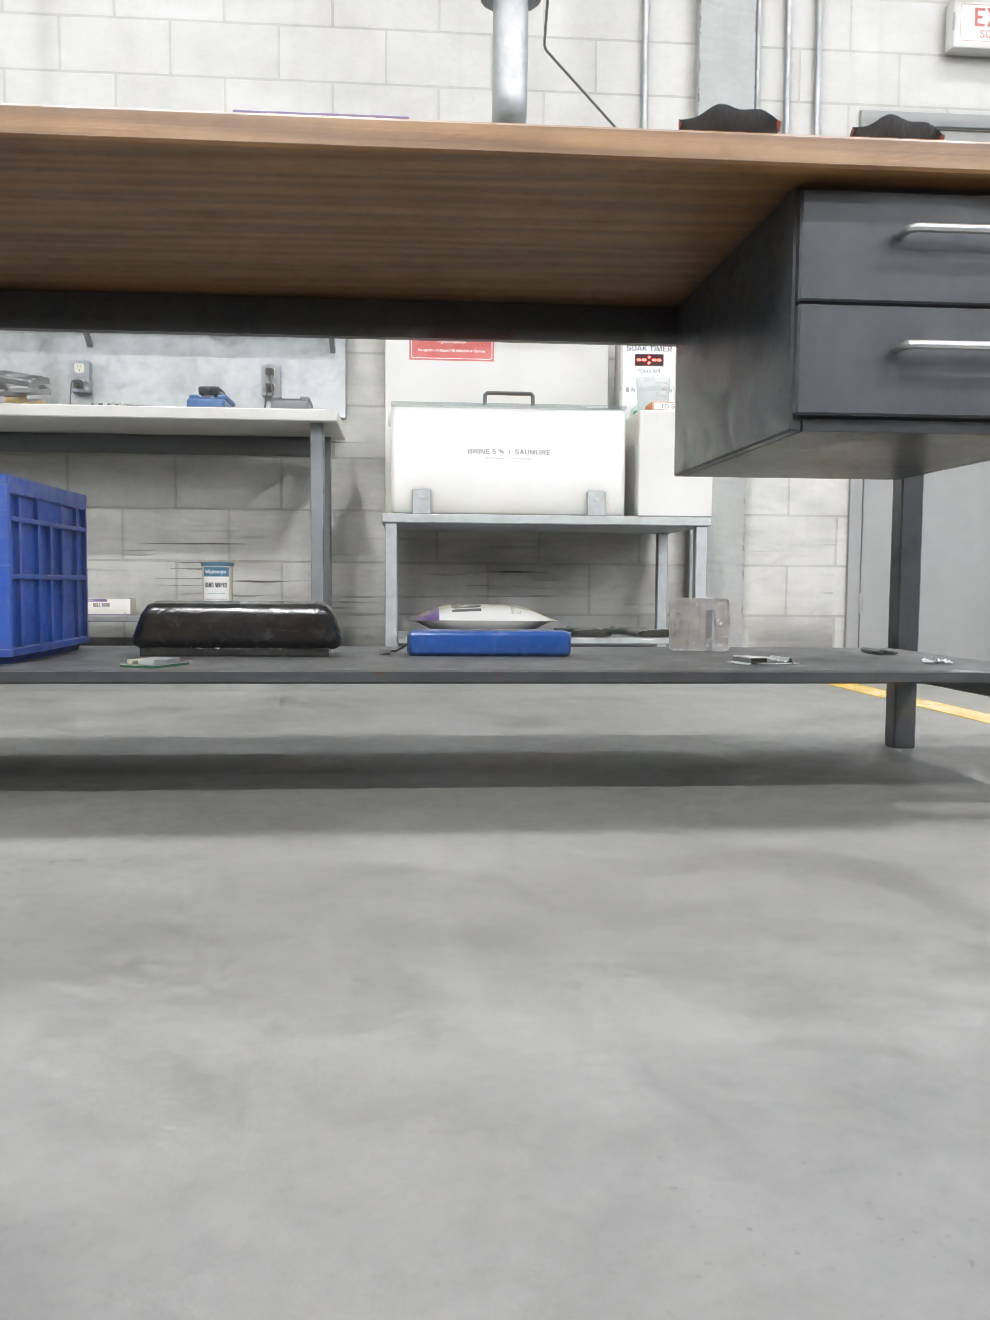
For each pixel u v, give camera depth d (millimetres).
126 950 969
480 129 1366
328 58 4123
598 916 1077
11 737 2266
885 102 4298
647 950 978
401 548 4272
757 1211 572
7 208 1583
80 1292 504
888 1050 772
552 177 1447
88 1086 708
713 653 2002
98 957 950
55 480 4153
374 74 4140
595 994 873
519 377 4162
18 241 1737
